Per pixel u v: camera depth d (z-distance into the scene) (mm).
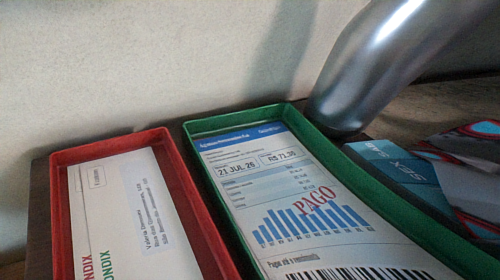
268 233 320
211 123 432
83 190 378
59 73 369
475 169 344
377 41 323
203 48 394
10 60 343
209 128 439
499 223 318
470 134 400
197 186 377
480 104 463
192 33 375
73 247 325
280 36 411
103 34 348
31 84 371
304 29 412
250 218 334
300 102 482
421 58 322
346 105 373
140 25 351
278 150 405
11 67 349
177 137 444
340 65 358
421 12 304
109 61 374
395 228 328
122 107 431
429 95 477
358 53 337
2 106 383
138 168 398
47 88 380
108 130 456
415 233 324
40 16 318
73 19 328
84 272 304
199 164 376
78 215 354
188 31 372
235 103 481
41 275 310
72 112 416
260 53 423
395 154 373
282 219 331
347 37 346
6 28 318
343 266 300
